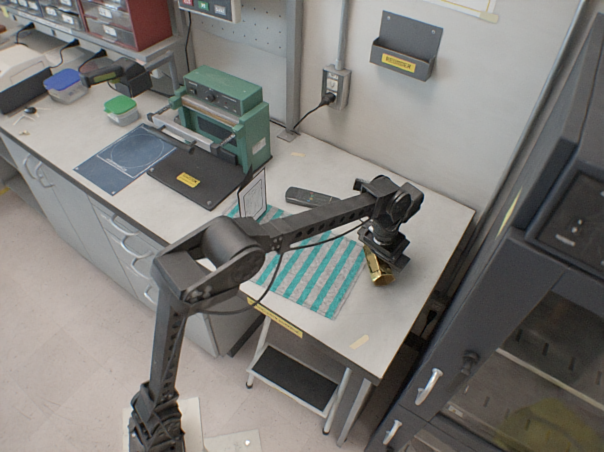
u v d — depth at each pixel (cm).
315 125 138.1
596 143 40.9
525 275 52.1
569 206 42.7
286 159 132.4
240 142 121.0
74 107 150.6
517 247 50.2
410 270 105.6
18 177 239.3
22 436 154.9
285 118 144.2
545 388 98.7
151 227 112.8
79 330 187.9
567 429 91.7
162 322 59.0
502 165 107.0
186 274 54.6
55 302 197.0
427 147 117.8
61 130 141.1
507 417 94.2
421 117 112.7
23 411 161.6
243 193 101.5
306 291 100.3
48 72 154.1
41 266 210.7
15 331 185.6
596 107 45.8
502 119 99.1
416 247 110.5
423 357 100.3
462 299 70.6
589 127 42.9
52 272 208.5
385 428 114.1
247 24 123.1
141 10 125.3
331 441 160.3
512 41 86.2
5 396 165.1
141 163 129.5
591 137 41.6
